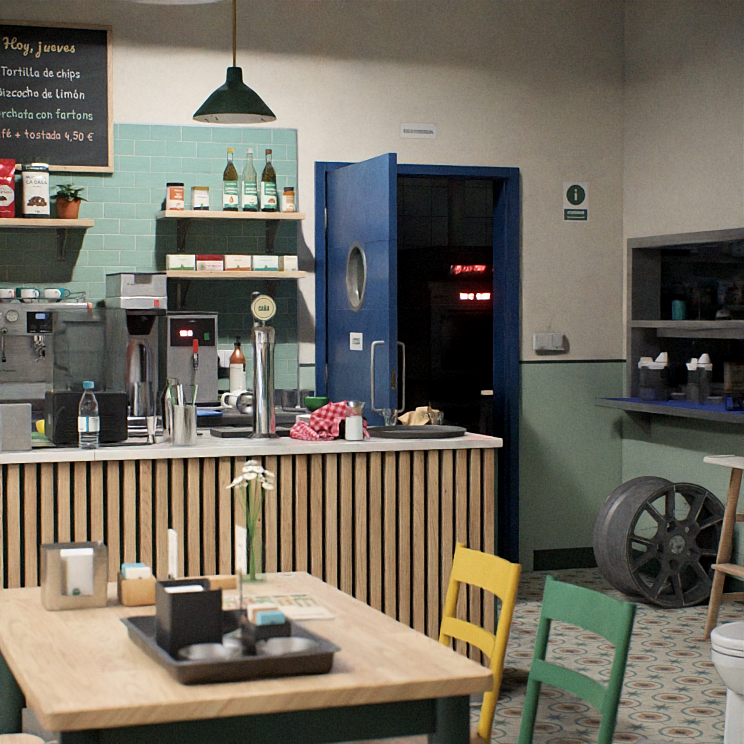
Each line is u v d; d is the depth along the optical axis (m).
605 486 8.255
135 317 6.956
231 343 7.567
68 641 2.863
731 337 7.423
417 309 9.878
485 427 9.808
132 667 2.652
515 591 3.286
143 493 4.978
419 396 9.848
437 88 7.869
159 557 5.001
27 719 4.901
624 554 7.048
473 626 3.466
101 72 7.299
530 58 8.030
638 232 8.082
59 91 7.239
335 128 7.701
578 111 8.129
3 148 7.165
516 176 8.005
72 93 7.259
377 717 2.600
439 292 9.656
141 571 3.214
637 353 8.163
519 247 8.046
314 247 7.690
